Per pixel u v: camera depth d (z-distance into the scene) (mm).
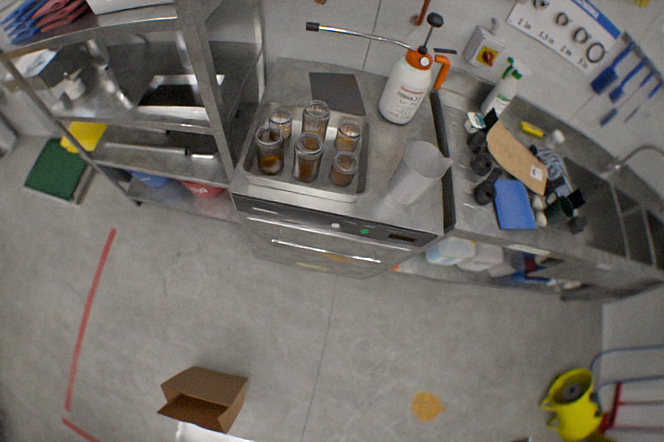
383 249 789
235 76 800
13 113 1647
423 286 1385
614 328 950
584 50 415
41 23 434
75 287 1371
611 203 675
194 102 751
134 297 1366
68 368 1151
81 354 1200
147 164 1068
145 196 1452
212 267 1448
